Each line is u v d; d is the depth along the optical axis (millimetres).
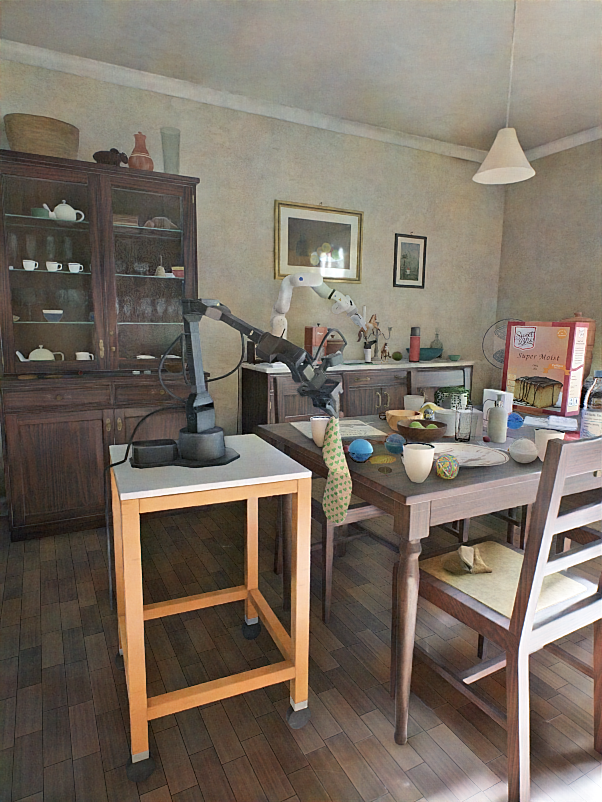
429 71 2876
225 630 1893
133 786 1255
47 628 1892
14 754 1343
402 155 3900
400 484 1254
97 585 2203
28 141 2532
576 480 1551
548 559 1146
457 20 2390
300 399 3257
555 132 3764
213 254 3332
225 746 1376
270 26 2457
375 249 3912
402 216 3984
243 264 3437
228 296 3422
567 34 2494
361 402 3484
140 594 1186
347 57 2735
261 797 1230
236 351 3506
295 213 3544
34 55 2696
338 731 1431
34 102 2754
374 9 2314
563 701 1556
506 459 1425
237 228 3381
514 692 1170
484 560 1507
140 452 1332
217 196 3288
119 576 1602
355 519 1936
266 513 3054
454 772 1305
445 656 1760
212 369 3445
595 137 3701
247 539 1763
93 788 1248
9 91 2695
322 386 1311
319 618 1977
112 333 2774
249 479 1252
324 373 1320
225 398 3520
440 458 1289
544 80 2966
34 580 2238
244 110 3275
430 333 4292
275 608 2042
